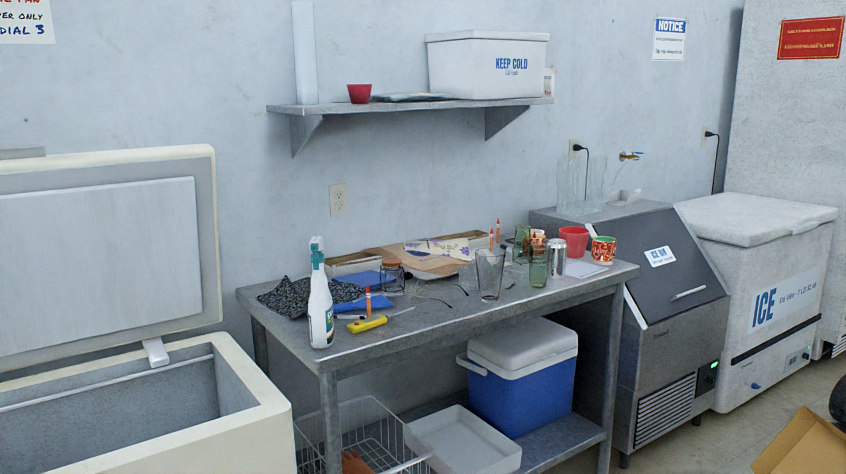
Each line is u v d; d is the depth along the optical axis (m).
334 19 1.944
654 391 2.295
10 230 1.358
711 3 3.107
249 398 1.476
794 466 2.050
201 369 1.742
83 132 1.604
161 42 1.666
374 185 2.167
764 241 2.498
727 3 3.191
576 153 2.740
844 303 2.974
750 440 2.533
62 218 1.412
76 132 1.594
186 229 1.601
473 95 1.984
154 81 1.678
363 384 2.331
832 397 2.575
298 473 1.966
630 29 2.783
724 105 3.382
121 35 1.606
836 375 3.069
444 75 2.078
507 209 2.573
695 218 2.700
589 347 2.368
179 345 1.712
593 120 2.768
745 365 2.655
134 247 1.540
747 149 3.260
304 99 1.783
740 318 2.528
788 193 3.116
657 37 2.907
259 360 1.892
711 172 3.451
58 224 1.412
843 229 2.923
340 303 1.668
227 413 1.716
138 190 1.487
